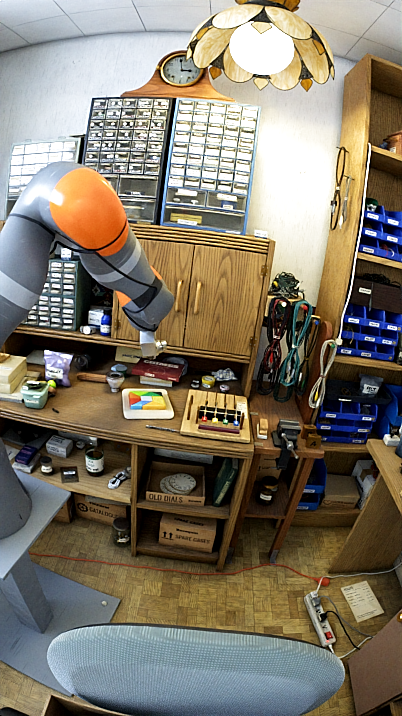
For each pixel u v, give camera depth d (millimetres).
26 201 586
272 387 1380
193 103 1105
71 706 329
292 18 604
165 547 1401
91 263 724
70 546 1386
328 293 1401
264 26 607
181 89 1086
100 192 562
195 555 1378
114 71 1246
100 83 1269
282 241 1507
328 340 1205
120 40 1179
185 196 1369
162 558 1419
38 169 1210
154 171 1179
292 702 300
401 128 1229
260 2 671
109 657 286
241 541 1564
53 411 1188
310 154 1359
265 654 285
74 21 994
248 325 1339
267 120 1316
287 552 1509
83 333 1399
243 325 1340
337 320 1276
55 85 1266
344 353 1355
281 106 1287
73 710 348
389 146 1114
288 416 1406
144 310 903
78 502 1529
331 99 1251
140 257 811
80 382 1413
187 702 327
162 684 302
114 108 1092
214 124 1113
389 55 980
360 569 1372
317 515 1624
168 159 1161
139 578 1296
